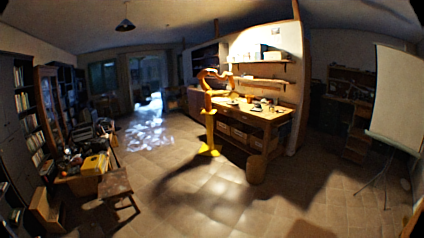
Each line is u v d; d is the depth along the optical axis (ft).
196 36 15.371
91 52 12.477
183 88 14.944
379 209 1.820
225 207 4.403
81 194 4.034
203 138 9.625
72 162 3.594
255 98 8.248
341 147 6.671
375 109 2.768
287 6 6.132
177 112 15.862
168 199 4.789
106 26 7.151
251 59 7.249
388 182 2.513
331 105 7.991
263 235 3.148
